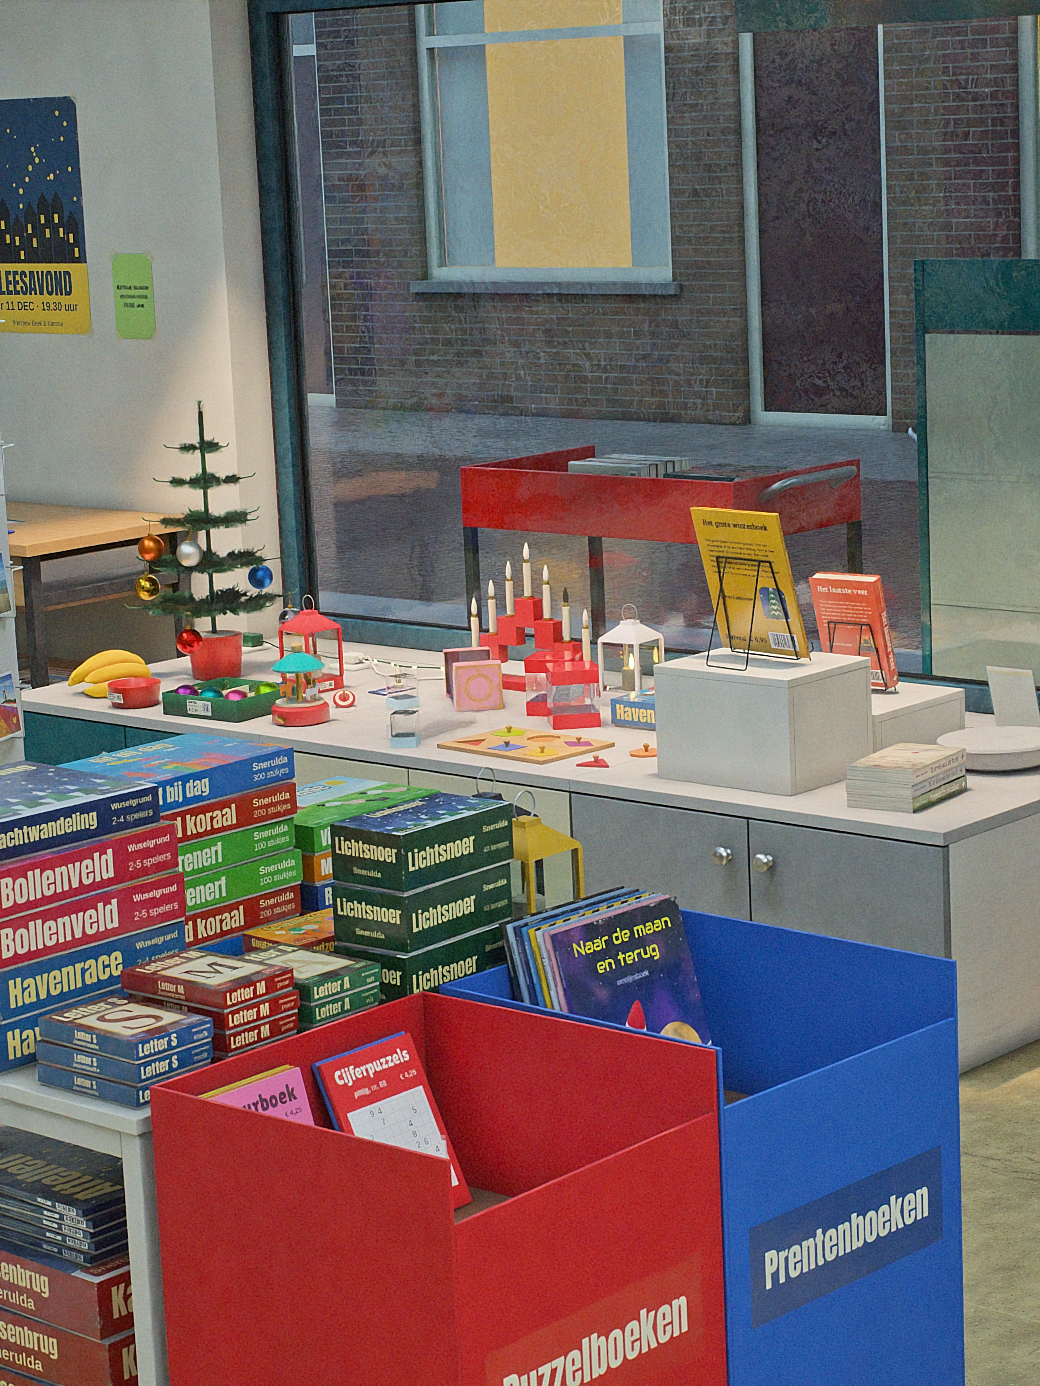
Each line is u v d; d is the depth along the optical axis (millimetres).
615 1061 3571
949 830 5521
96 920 3722
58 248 8029
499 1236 3226
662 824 5940
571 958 3799
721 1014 4064
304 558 7837
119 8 7728
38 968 3662
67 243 8002
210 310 7690
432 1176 3172
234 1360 3423
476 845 3860
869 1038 3897
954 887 5551
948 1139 3812
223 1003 3568
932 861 5532
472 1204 3697
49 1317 3701
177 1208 3443
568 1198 3305
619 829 6015
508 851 3907
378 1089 3657
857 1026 3907
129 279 7867
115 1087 3501
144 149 7752
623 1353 3399
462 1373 3201
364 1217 3248
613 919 3859
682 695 5972
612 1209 3363
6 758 5185
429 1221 3186
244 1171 3360
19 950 3642
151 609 7258
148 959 3795
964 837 5556
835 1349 3688
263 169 7671
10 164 8100
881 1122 3710
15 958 3638
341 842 3826
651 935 3900
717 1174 3501
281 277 7696
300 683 6748
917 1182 3773
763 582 5921
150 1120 3473
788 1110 3580
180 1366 3486
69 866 3685
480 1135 3733
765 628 5972
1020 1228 4853
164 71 7658
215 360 7707
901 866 5579
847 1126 3663
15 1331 3749
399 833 3764
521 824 3998
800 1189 3611
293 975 3651
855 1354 3717
